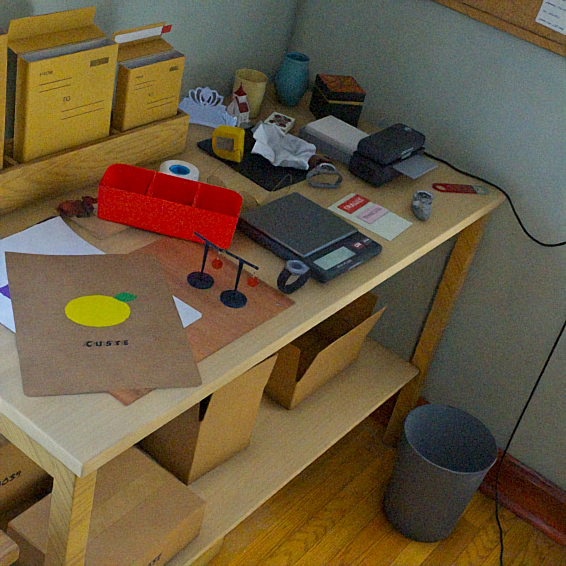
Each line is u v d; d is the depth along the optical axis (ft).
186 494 6.209
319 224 6.212
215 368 4.972
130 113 6.277
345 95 7.635
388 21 7.736
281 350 7.316
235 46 7.801
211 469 6.863
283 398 7.575
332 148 7.276
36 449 4.566
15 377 4.601
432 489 7.645
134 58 6.881
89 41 5.794
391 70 7.876
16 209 5.775
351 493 8.350
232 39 7.720
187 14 7.113
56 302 5.112
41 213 5.816
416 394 8.588
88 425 4.442
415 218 6.797
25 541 5.690
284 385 7.515
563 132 7.167
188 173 6.494
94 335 4.955
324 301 5.695
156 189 6.056
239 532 7.726
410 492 7.798
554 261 7.583
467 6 7.220
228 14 7.514
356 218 6.607
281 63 7.790
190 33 7.251
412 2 7.549
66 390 4.591
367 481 8.514
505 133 7.454
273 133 7.171
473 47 7.367
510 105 7.348
